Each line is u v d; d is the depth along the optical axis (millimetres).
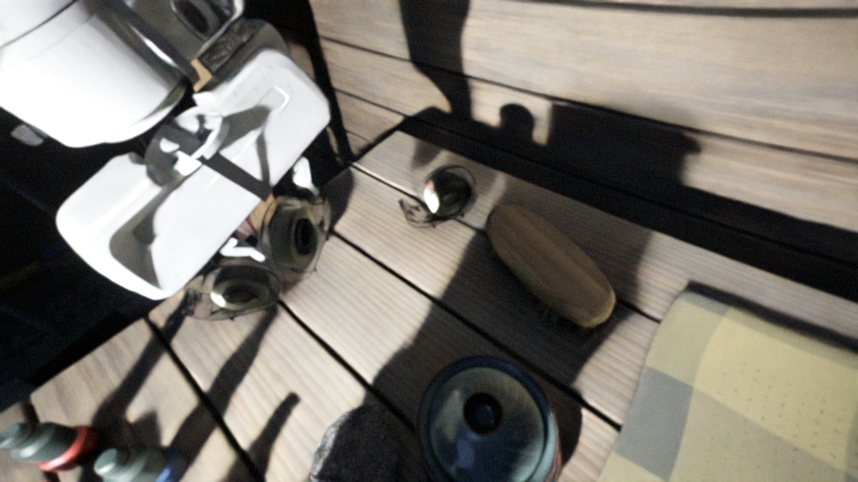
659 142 522
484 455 254
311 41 927
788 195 470
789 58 397
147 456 316
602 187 630
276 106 297
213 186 278
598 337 368
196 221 277
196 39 229
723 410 313
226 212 291
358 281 455
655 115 504
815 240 484
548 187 707
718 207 528
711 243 569
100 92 200
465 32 616
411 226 502
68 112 202
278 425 359
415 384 364
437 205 469
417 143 623
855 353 330
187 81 248
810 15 379
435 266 452
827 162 430
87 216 237
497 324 392
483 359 306
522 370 295
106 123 210
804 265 511
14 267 1628
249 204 303
